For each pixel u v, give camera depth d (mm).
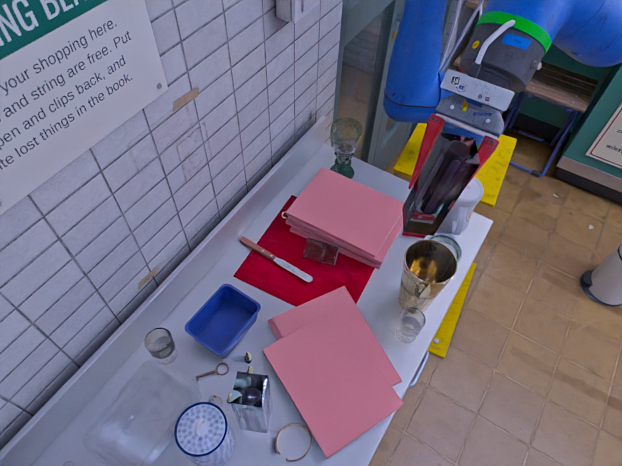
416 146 1387
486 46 598
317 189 1105
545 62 2259
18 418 762
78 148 610
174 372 899
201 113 806
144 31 615
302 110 1141
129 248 806
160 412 855
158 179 788
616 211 2304
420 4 1029
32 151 554
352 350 906
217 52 768
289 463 813
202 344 921
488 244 2163
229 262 1047
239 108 900
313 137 1195
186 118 777
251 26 815
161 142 751
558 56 2254
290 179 1192
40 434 779
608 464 1634
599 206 2320
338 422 829
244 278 1023
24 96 515
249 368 878
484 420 1705
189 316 968
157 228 849
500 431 1684
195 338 887
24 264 628
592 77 2237
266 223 1113
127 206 752
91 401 863
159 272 923
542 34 612
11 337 668
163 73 678
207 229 1008
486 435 1675
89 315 796
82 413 850
